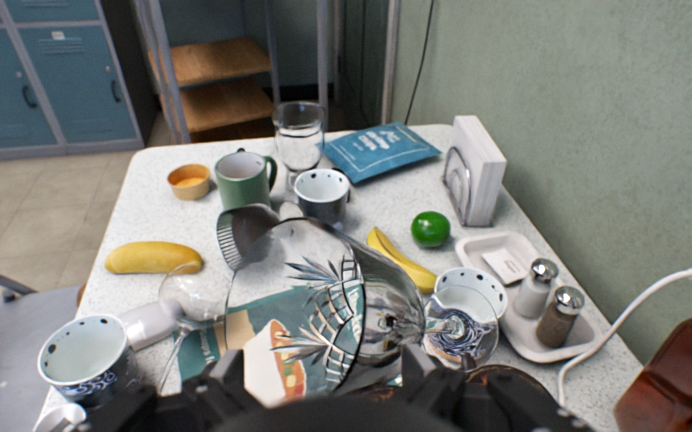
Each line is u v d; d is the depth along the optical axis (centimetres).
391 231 72.3
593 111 60.9
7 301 95.5
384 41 160.8
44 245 175.1
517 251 68.2
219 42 220.8
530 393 13.4
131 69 221.2
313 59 264.8
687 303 49.6
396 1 138.0
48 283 159.9
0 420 76.1
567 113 66.3
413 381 13.2
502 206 77.7
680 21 47.1
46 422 43.0
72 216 189.2
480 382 37.6
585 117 62.6
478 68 92.5
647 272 54.6
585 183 64.0
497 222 74.3
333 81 275.7
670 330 52.2
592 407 49.5
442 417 12.8
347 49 234.9
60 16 186.8
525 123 77.6
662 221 51.7
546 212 74.2
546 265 53.9
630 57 53.8
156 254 63.1
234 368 17.0
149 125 244.7
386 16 155.0
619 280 59.3
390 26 146.1
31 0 181.4
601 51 58.3
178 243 69.5
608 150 58.9
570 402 49.9
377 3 167.0
